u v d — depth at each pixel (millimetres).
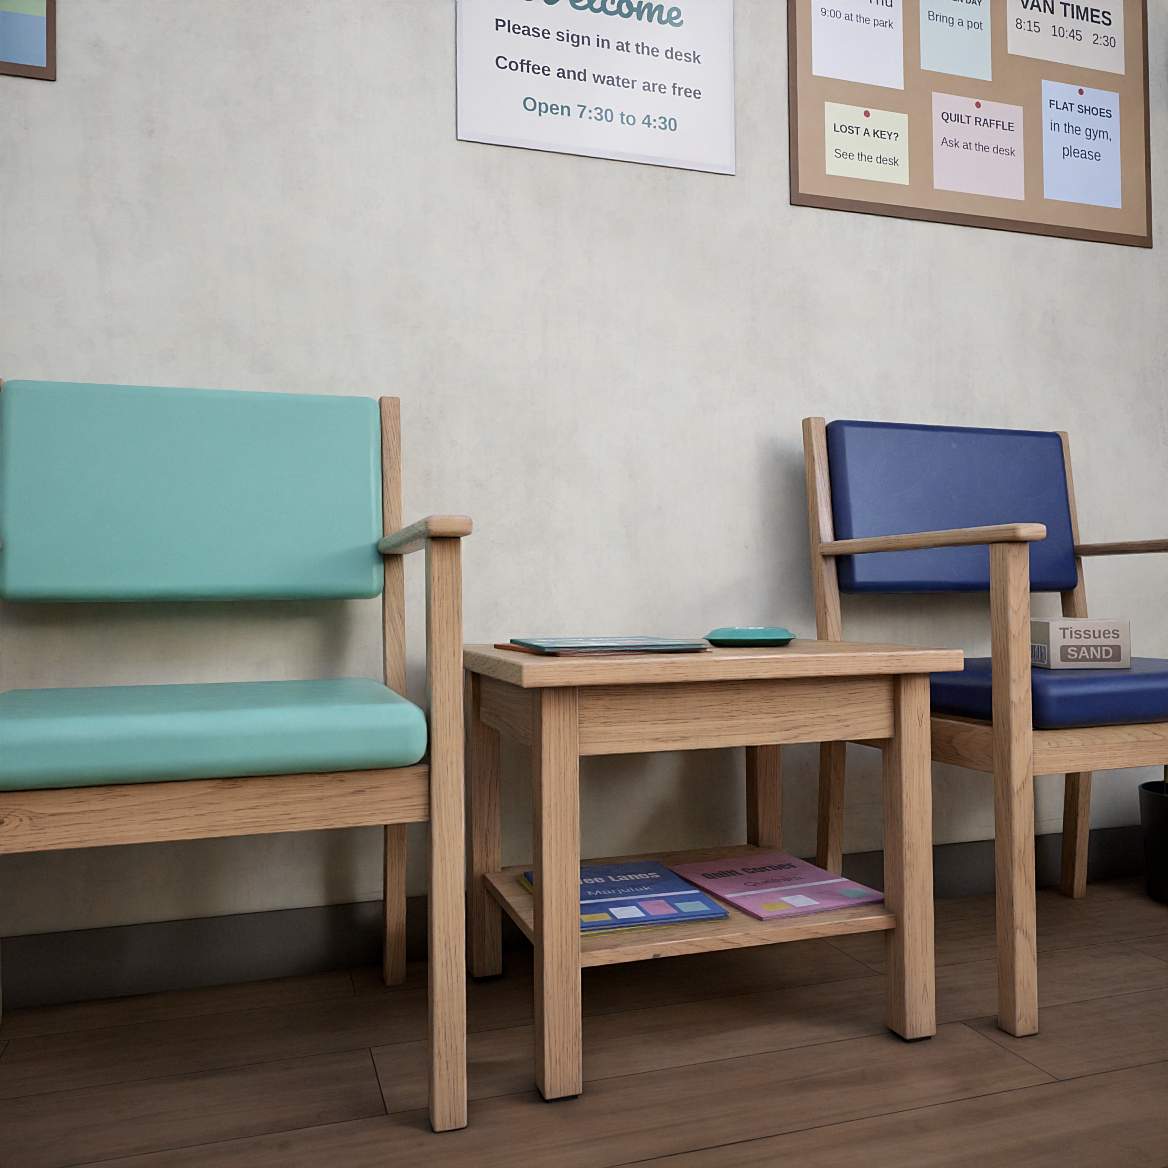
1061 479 1912
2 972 1445
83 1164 1044
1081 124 2071
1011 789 1325
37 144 1488
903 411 1931
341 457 1501
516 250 1706
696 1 1813
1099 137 2084
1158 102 2140
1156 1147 1055
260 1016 1412
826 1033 1338
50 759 977
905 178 1939
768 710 1266
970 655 1964
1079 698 1345
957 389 1969
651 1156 1048
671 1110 1142
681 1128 1103
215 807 1045
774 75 1862
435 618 1108
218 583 1424
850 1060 1260
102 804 1013
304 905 1578
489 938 1539
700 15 1815
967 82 1987
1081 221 2065
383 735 1074
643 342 1772
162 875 1517
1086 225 2069
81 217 1504
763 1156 1046
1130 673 1406
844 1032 1341
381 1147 1071
